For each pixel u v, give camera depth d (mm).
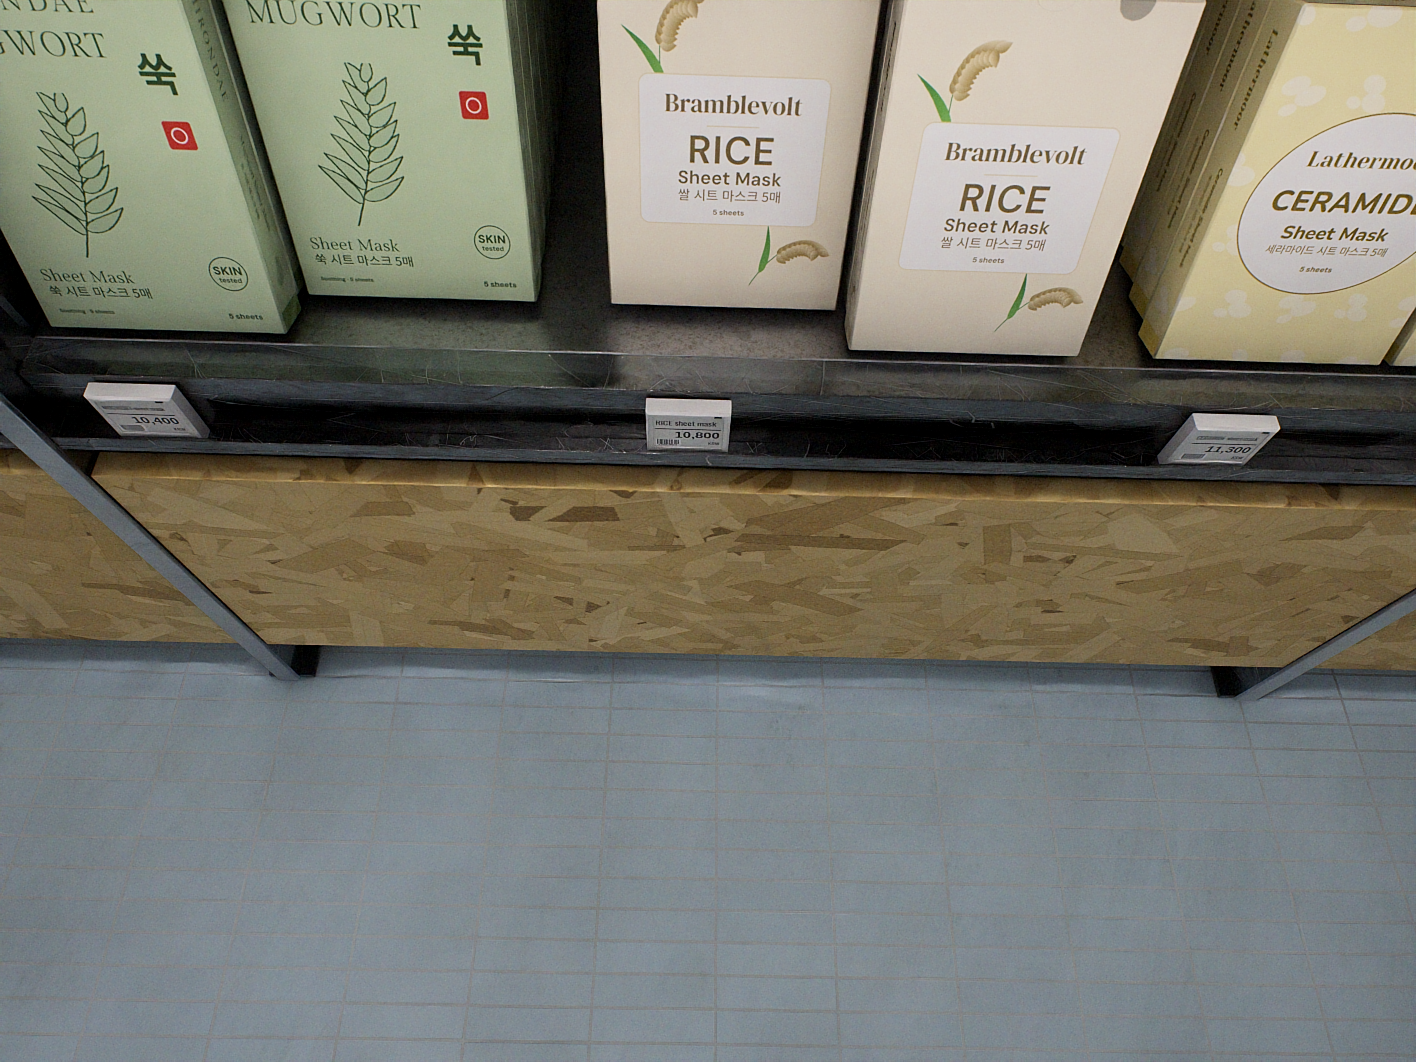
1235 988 771
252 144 456
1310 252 463
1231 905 802
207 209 451
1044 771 852
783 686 883
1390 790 852
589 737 855
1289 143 426
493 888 792
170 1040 733
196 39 402
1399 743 873
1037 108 416
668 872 802
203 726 850
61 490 569
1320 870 817
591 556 638
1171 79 408
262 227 467
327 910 780
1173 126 491
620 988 759
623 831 817
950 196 445
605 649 793
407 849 805
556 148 572
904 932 784
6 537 625
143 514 594
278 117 446
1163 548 615
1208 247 462
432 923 778
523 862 802
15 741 839
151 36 398
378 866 798
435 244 491
